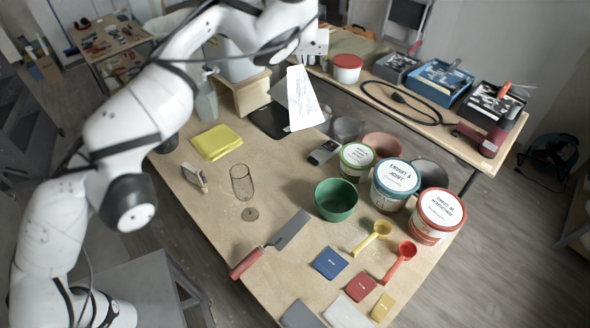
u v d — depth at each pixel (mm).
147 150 433
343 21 3383
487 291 1388
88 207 436
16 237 1546
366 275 740
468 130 1023
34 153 1772
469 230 1654
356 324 655
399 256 742
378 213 875
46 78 2985
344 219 828
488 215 1720
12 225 1579
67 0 2829
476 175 1033
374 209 886
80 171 414
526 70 1862
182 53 460
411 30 2442
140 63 2343
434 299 1385
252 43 482
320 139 1106
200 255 1593
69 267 458
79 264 1535
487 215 1720
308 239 822
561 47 1607
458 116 1169
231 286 1471
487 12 1861
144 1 3472
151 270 864
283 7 442
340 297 703
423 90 1246
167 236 1675
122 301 759
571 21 1488
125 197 407
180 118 436
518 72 1916
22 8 3432
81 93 2859
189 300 1288
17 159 1646
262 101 1232
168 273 859
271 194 933
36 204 370
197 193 940
